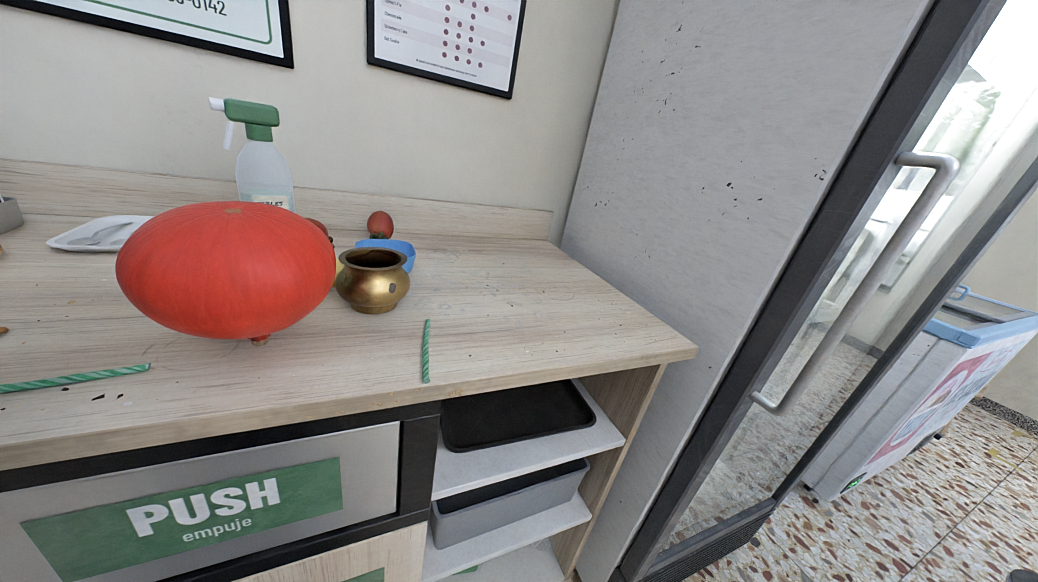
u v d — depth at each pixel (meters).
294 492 0.365
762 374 0.508
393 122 0.728
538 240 0.959
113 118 0.566
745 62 0.515
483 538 0.671
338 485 0.386
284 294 0.278
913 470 1.615
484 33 0.707
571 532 0.833
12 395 0.257
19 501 0.262
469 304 0.525
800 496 1.361
